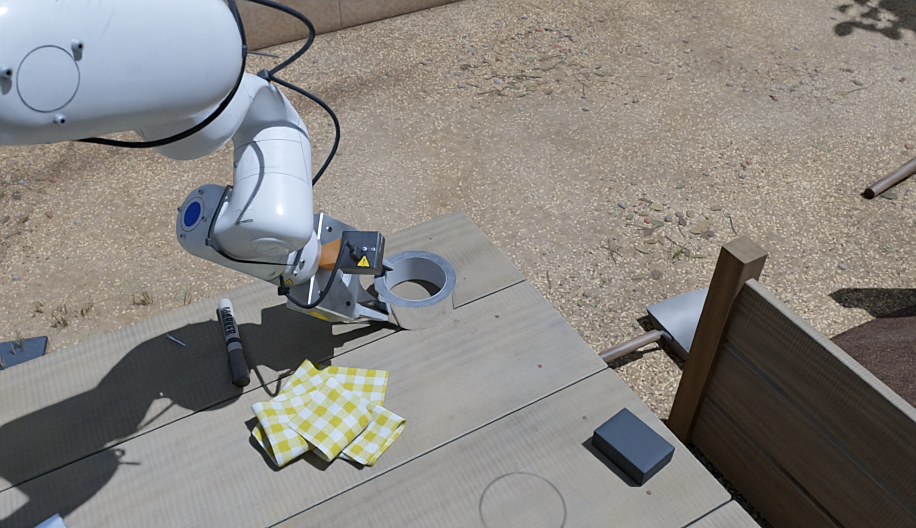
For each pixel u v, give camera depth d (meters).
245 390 0.937
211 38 0.501
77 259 2.297
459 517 0.818
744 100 2.960
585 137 2.773
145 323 1.012
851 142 2.764
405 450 0.877
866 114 2.896
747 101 2.955
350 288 0.932
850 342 2.016
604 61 3.166
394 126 2.814
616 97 2.968
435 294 1.054
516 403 0.925
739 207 2.495
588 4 3.541
